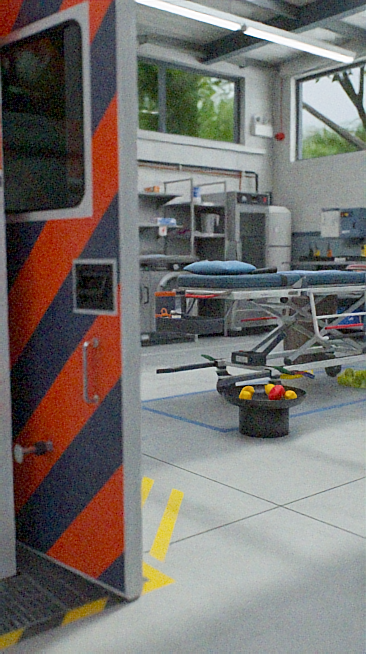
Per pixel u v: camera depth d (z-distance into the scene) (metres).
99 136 1.669
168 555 2.019
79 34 1.683
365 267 4.860
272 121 8.635
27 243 1.916
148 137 7.375
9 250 1.981
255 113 8.435
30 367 1.954
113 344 1.693
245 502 2.456
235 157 8.278
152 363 5.787
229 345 6.974
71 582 1.874
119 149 1.623
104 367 1.725
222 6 6.586
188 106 16.973
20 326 1.972
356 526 2.229
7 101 17.138
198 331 3.540
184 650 1.527
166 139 7.531
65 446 1.866
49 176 6.707
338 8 6.331
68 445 1.856
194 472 2.807
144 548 2.069
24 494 2.028
